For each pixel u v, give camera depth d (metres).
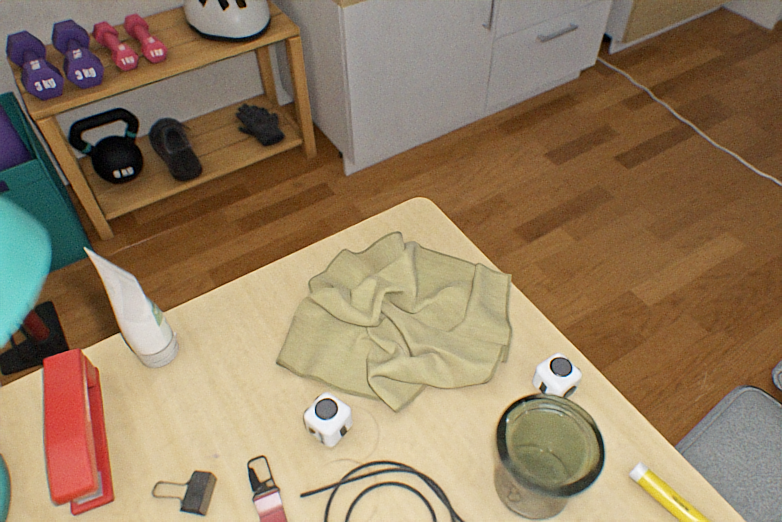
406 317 0.610
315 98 1.809
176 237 1.711
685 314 1.522
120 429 0.562
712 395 1.378
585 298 1.557
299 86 1.720
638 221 1.729
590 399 0.575
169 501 0.519
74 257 1.641
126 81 1.460
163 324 0.573
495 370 0.570
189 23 1.590
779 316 1.514
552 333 0.623
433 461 0.539
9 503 0.512
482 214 1.754
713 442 0.828
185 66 1.509
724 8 2.492
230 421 0.565
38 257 0.257
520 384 0.586
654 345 1.465
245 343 0.620
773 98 2.095
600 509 0.511
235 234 1.715
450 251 0.696
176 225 1.740
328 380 0.585
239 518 0.509
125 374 0.599
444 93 1.780
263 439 0.554
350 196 1.809
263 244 1.690
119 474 0.535
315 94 1.795
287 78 1.949
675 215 1.742
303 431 0.558
